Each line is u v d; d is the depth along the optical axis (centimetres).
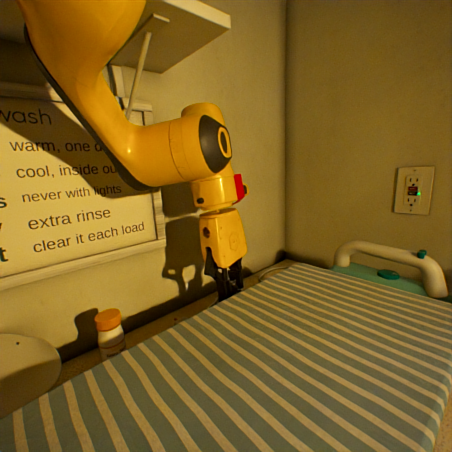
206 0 59.2
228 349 32.5
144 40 37.4
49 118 41.6
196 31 38.1
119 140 34.5
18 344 43.5
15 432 23.4
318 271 54.3
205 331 36.3
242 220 76.8
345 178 73.1
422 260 51.0
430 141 57.8
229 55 65.6
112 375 29.4
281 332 35.3
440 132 56.3
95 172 47.2
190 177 38.5
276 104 80.4
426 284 51.1
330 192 77.2
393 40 59.6
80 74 24.2
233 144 70.5
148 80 52.6
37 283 44.2
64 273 45.0
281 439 21.7
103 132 32.2
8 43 38.0
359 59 65.4
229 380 27.8
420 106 58.0
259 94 74.8
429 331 34.0
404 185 62.5
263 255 85.9
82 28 19.6
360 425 22.5
